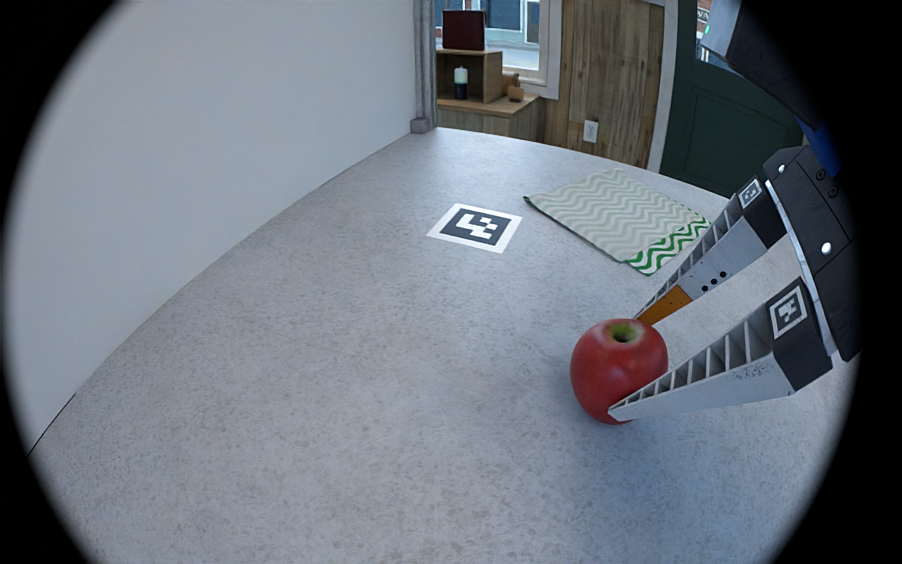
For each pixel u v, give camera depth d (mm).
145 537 170
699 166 1709
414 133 721
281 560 179
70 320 244
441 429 253
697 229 446
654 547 172
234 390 275
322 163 534
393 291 361
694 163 1717
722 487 191
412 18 590
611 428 244
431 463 234
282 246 427
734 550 151
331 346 311
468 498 214
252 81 368
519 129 1628
